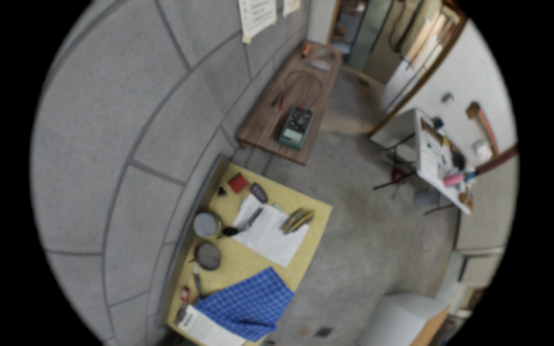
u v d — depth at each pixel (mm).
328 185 1382
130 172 181
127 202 184
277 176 1415
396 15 738
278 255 449
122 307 118
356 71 1932
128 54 93
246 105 528
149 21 86
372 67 1734
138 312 175
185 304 367
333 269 1133
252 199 508
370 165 1437
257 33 344
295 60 683
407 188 1343
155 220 274
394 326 507
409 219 1229
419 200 1199
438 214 1198
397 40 1070
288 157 512
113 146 134
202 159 404
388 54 1363
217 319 355
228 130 483
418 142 732
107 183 134
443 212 1195
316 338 850
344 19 1798
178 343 457
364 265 1121
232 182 471
